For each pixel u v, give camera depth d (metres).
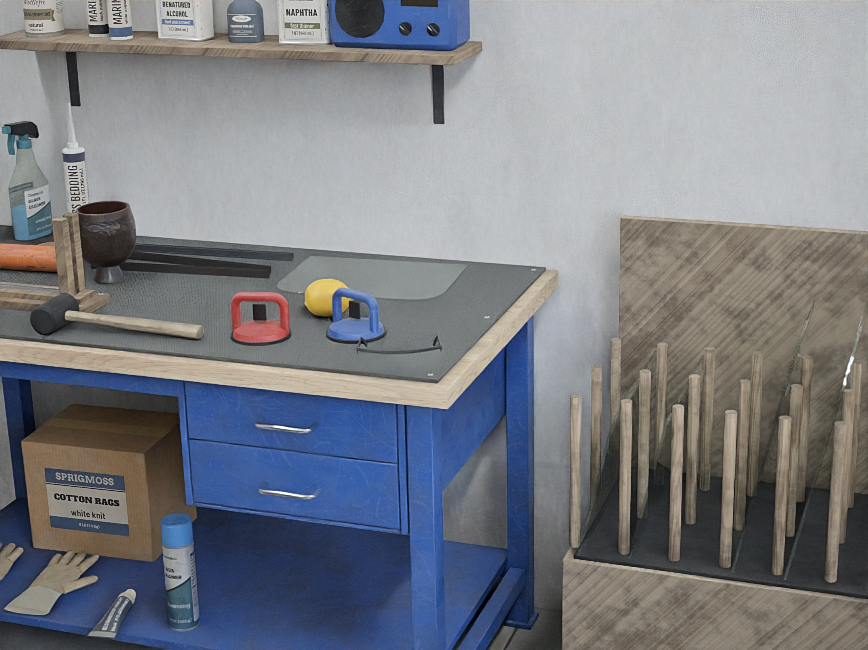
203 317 3.116
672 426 2.917
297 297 3.226
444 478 3.104
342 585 3.476
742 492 3.087
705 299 3.251
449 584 3.469
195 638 3.271
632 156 3.296
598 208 3.356
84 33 3.564
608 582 3.011
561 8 3.248
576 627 3.065
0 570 3.539
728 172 3.239
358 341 2.947
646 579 2.983
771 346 3.235
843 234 3.115
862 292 3.139
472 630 3.317
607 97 3.275
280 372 2.838
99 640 3.608
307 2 3.300
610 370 3.285
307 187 3.568
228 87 3.556
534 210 3.405
